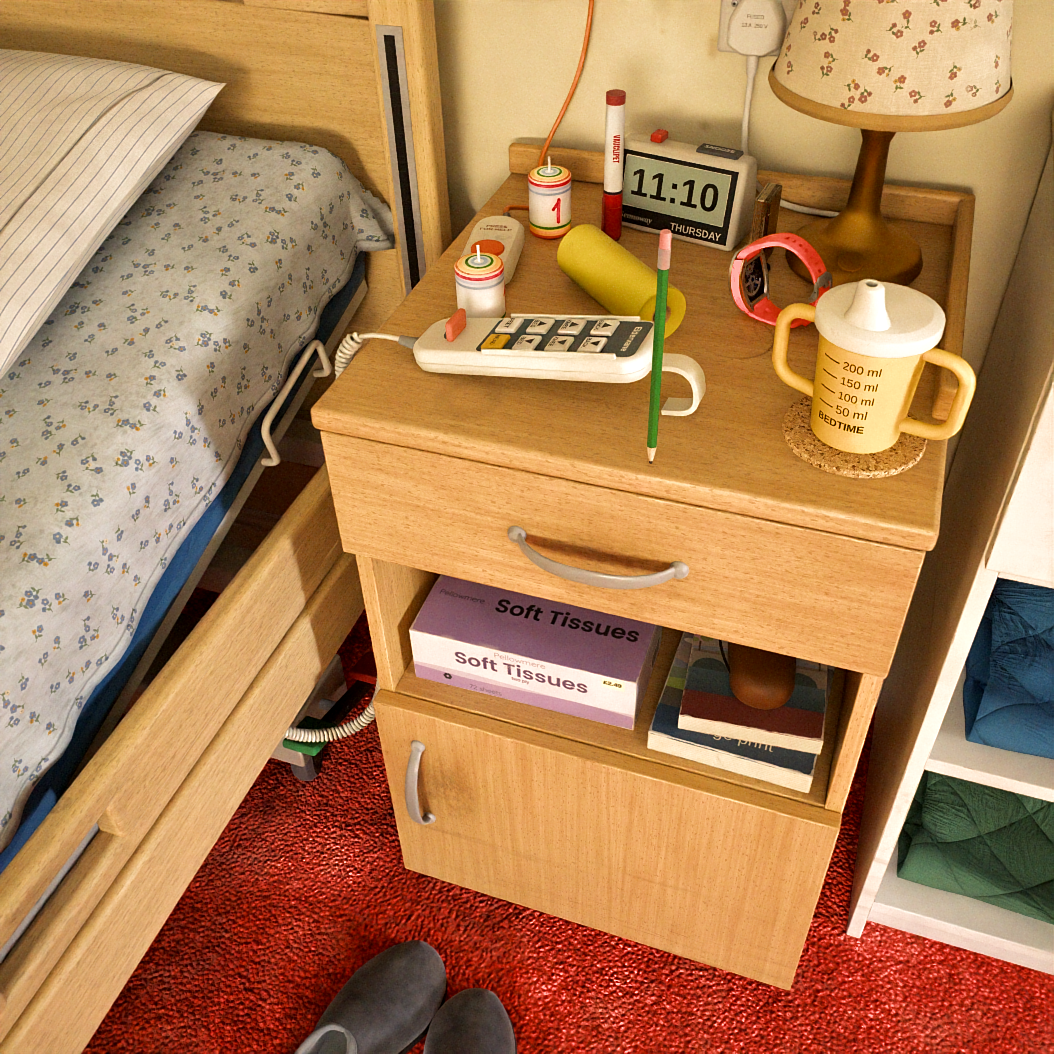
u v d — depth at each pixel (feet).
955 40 2.452
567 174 3.183
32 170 2.892
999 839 3.916
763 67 3.265
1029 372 2.580
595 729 3.293
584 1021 3.811
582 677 3.196
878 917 4.026
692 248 3.204
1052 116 2.957
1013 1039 3.720
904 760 3.384
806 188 3.331
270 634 3.181
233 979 3.964
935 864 3.813
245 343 3.054
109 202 2.953
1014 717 3.216
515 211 3.429
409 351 2.818
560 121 3.492
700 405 2.595
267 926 4.118
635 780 3.197
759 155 3.443
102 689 2.766
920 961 3.939
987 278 3.448
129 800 2.649
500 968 3.966
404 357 2.797
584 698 3.260
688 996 3.867
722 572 2.528
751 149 3.440
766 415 2.556
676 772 3.173
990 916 3.794
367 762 4.681
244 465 3.216
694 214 3.171
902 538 2.269
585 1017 3.821
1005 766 3.236
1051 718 3.208
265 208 3.187
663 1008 3.837
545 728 3.302
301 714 4.011
